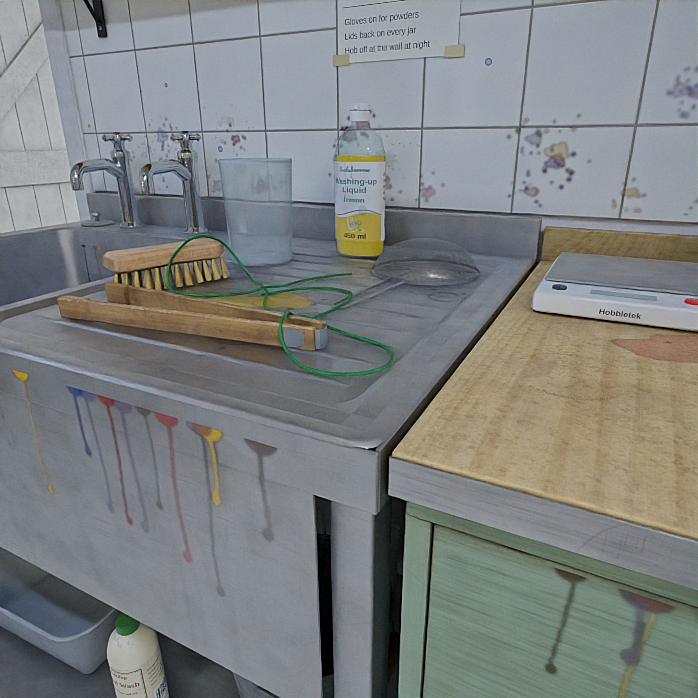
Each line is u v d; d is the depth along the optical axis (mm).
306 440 334
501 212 831
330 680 668
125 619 791
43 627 1007
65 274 1138
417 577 361
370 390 390
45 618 1025
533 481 288
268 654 445
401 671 400
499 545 323
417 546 351
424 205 875
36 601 1063
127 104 1092
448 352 450
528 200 798
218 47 952
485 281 678
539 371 422
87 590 562
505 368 428
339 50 852
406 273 679
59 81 1147
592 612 308
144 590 506
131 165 1143
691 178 697
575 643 320
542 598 321
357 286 683
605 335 498
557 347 470
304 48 880
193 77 997
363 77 851
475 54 766
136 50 1037
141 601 516
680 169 699
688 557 251
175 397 381
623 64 690
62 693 890
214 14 934
